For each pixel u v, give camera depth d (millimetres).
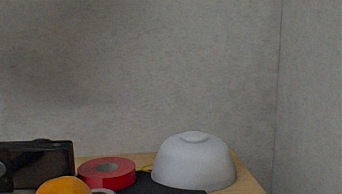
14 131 890
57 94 887
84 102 899
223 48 918
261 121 965
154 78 910
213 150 807
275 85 952
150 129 931
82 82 890
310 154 841
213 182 801
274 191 990
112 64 891
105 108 908
